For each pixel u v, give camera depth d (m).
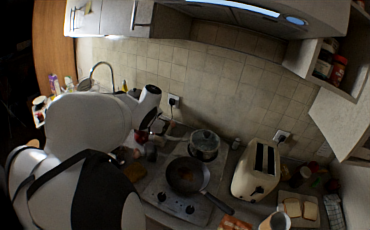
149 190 0.418
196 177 0.522
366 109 0.209
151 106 0.432
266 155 0.498
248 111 0.699
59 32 0.733
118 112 0.177
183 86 0.759
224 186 0.519
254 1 0.194
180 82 0.755
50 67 0.764
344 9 0.116
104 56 0.886
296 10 0.159
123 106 0.208
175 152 0.641
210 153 0.610
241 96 0.678
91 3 0.385
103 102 0.148
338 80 0.314
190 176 0.520
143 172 0.474
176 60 0.708
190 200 0.425
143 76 0.824
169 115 0.884
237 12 0.295
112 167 0.096
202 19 0.588
